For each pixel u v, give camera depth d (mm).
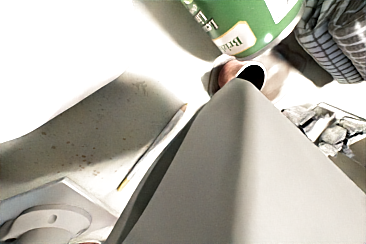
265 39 82
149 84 138
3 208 177
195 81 147
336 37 101
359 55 105
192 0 77
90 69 51
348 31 92
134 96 142
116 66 85
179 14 113
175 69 136
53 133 145
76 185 190
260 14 71
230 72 125
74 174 182
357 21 87
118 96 138
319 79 180
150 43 119
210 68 142
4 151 145
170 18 113
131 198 53
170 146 61
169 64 132
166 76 137
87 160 174
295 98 189
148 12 108
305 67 165
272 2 67
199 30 122
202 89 153
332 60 136
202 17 84
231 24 78
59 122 140
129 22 91
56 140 150
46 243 172
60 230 189
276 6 68
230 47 94
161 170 55
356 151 913
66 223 194
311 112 180
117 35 69
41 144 149
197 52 131
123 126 158
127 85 134
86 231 250
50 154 158
